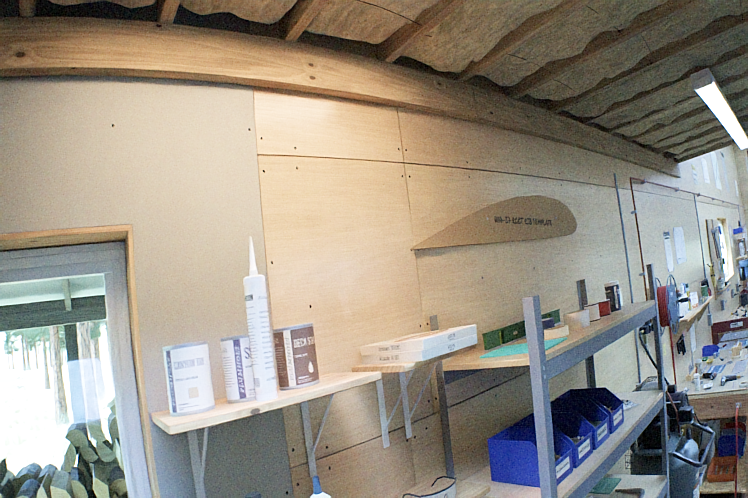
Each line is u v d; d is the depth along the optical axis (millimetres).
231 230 1211
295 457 1242
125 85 1059
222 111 1232
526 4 1376
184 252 1122
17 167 863
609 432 1631
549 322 1727
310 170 1394
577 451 1457
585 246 2459
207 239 1165
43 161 908
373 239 1512
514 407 1871
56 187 925
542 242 2160
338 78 1454
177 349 918
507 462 1493
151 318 1047
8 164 848
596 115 2448
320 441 1298
